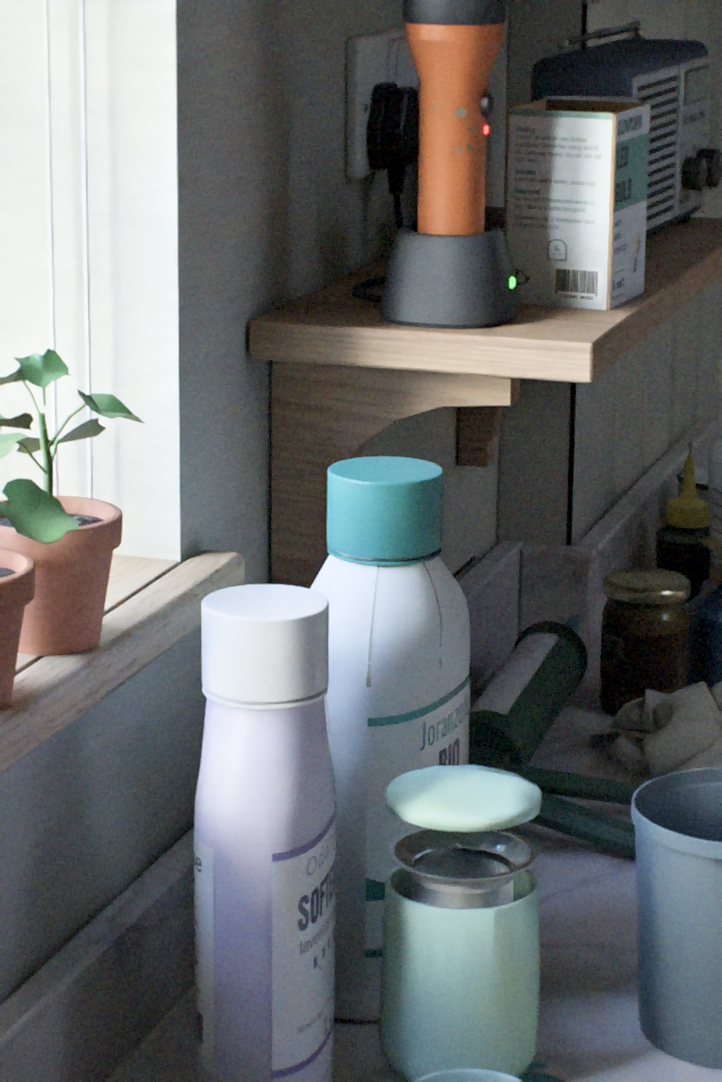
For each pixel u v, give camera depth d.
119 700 1.398
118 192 1.421
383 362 1.505
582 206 1.558
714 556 2.130
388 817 1.400
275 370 1.568
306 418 1.570
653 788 1.433
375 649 1.379
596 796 1.722
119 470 1.460
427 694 1.402
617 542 2.149
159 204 1.416
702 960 1.368
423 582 1.401
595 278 1.565
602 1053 1.400
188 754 1.501
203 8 1.425
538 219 1.570
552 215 1.566
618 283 1.576
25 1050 1.261
